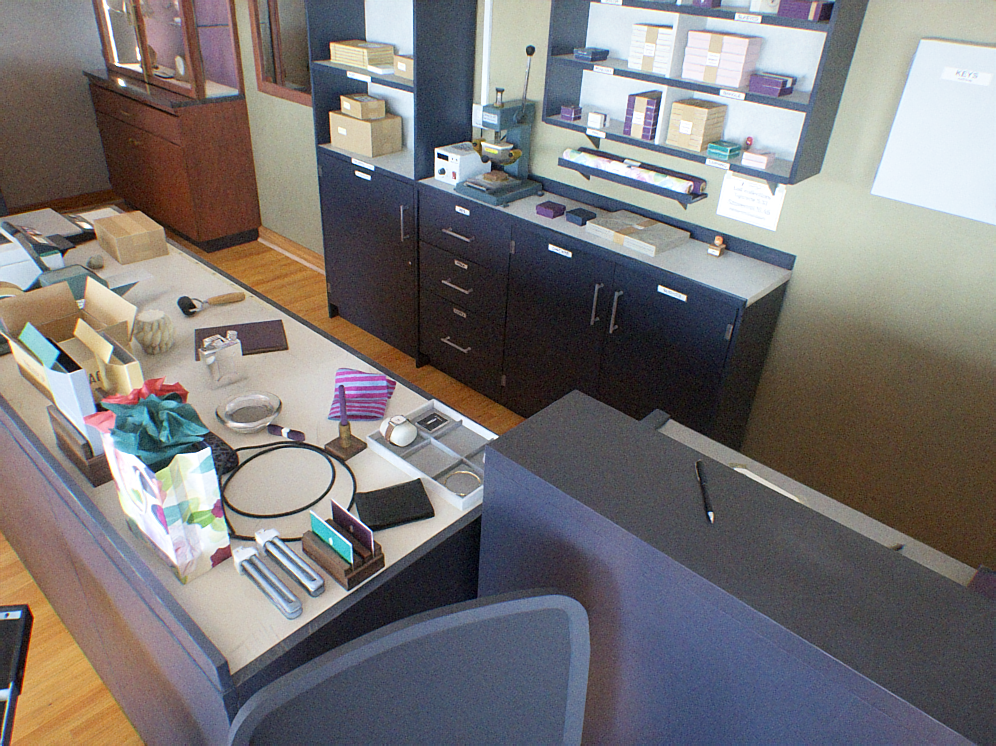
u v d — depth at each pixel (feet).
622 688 3.738
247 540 3.906
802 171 6.676
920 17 6.053
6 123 14.495
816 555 3.219
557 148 9.132
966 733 2.508
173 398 3.456
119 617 4.250
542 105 9.050
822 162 6.995
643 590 3.356
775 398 8.299
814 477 8.320
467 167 9.344
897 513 7.784
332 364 5.499
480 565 4.249
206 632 3.390
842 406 7.779
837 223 7.129
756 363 7.952
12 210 15.139
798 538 3.306
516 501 3.781
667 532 3.296
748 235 7.811
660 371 7.936
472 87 9.637
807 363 7.877
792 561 3.180
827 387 7.818
